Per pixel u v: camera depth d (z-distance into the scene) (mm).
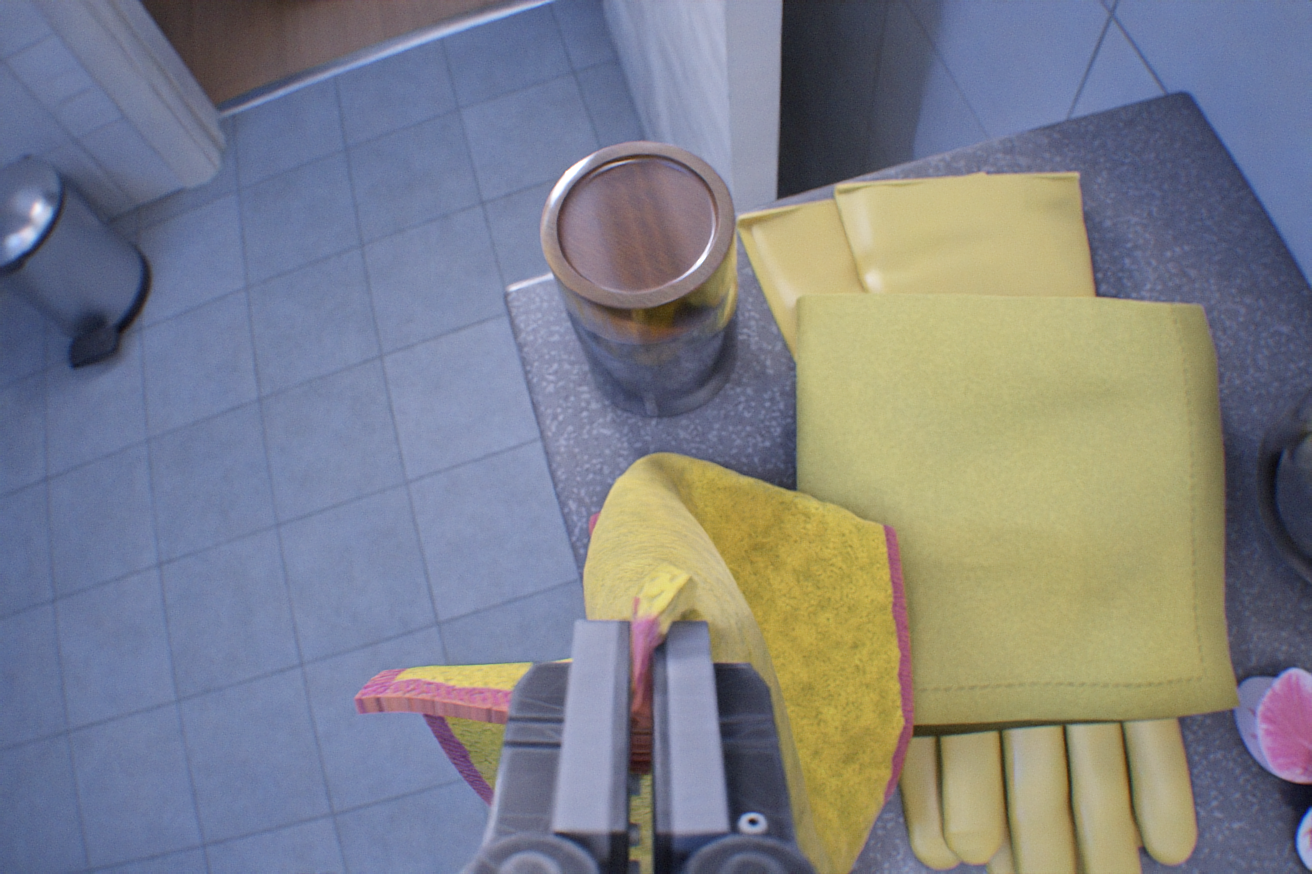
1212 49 397
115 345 1338
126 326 1391
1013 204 387
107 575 1248
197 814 1118
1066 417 334
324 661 1182
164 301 1408
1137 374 337
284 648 1192
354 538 1240
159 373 1361
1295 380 365
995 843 302
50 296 1246
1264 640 328
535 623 1180
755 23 564
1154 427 329
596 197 312
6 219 1137
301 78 1547
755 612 322
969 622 310
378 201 1435
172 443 1315
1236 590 337
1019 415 335
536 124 1462
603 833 81
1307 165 361
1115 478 324
